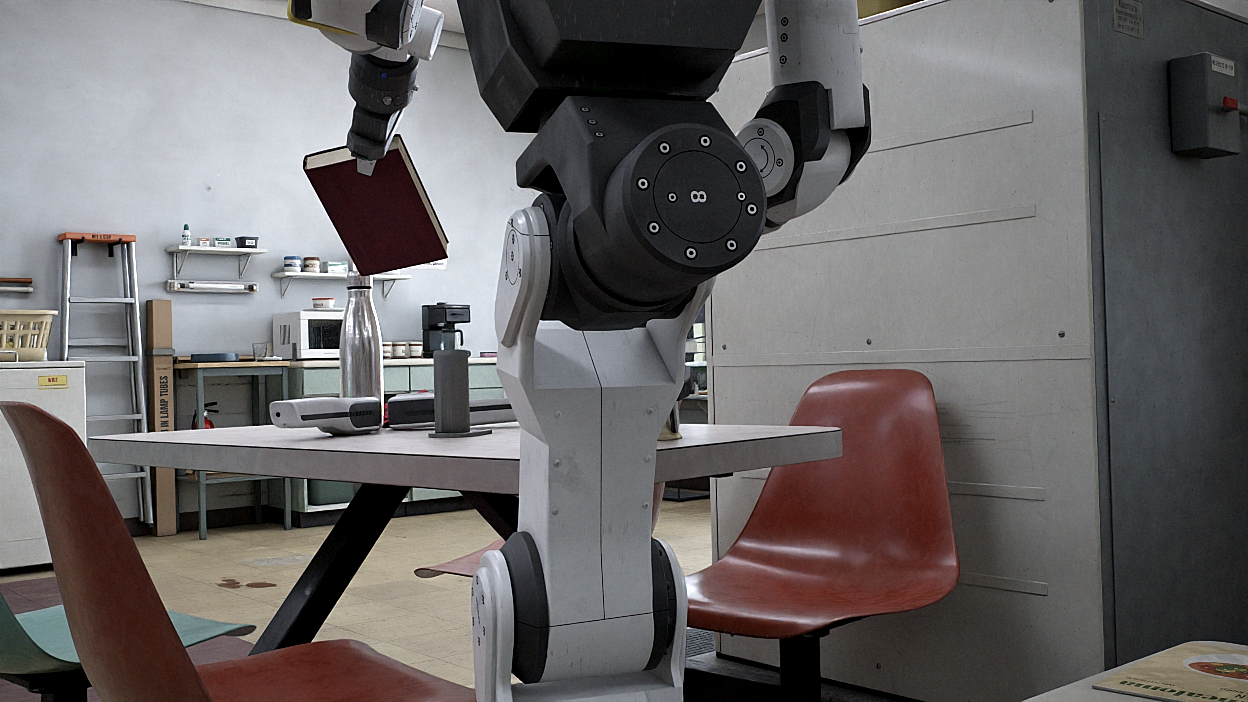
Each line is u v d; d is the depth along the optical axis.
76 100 6.231
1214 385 2.250
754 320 2.553
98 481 1.165
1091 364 1.977
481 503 1.921
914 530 2.064
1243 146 2.359
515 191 7.981
